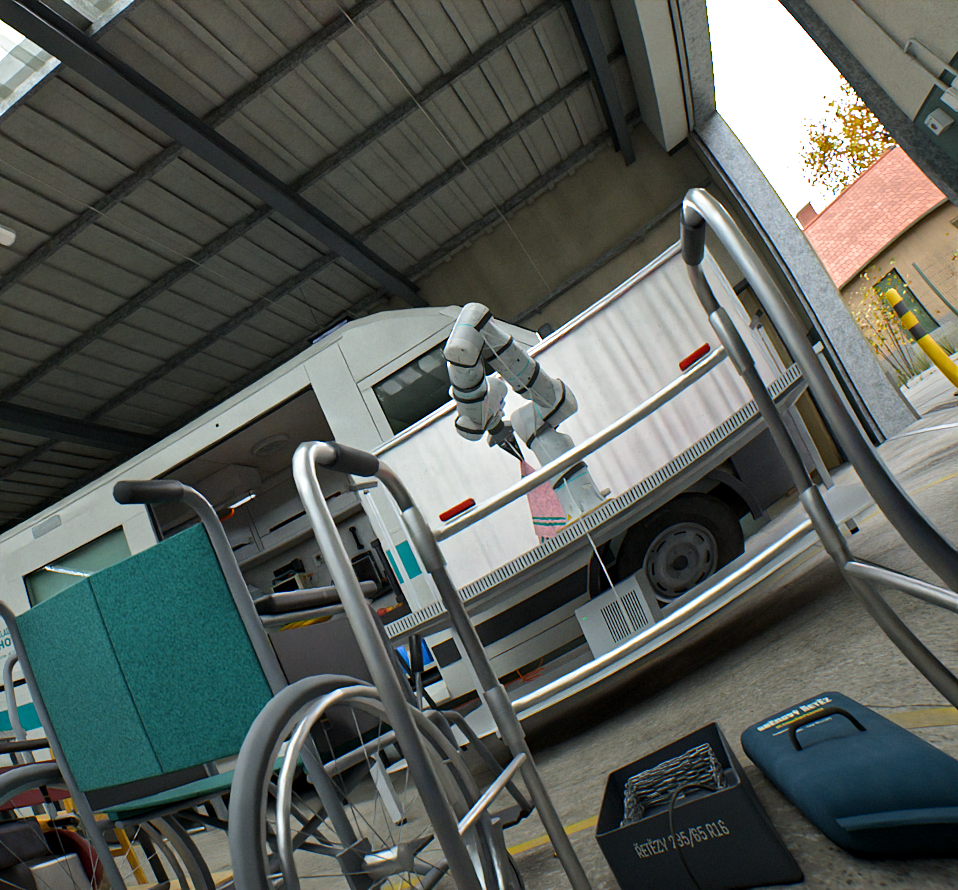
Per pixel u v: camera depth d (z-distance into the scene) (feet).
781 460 10.331
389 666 2.484
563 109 22.232
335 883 5.391
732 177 20.071
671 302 11.124
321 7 16.054
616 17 17.875
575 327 11.929
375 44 17.457
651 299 11.339
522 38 19.022
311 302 25.739
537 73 20.396
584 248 24.435
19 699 16.292
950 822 2.708
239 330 25.497
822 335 17.418
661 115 19.896
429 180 22.595
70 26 13.820
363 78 18.057
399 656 11.923
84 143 16.606
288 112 18.092
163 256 20.917
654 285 11.350
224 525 20.868
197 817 3.748
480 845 2.995
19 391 23.067
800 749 3.148
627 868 3.041
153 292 21.501
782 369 8.489
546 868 3.750
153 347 24.436
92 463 29.855
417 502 12.501
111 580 3.708
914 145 8.141
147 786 3.902
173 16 14.955
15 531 18.225
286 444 18.719
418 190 22.601
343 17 16.251
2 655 17.010
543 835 4.356
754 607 8.186
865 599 2.507
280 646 3.335
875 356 16.085
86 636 3.689
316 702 2.809
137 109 15.097
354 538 19.728
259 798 2.283
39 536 17.699
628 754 5.294
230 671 3.279
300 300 25.266
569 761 6.274
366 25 16.748
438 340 14.369
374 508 11.638
